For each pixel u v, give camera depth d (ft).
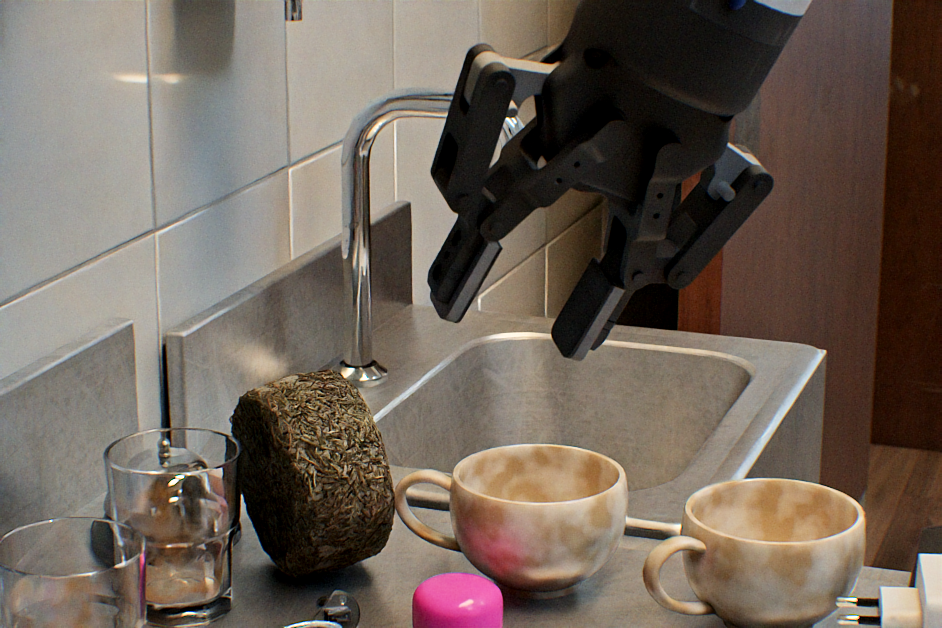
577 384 5.228
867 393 8.988
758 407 4.671
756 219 6.270
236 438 3.659
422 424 4.875
